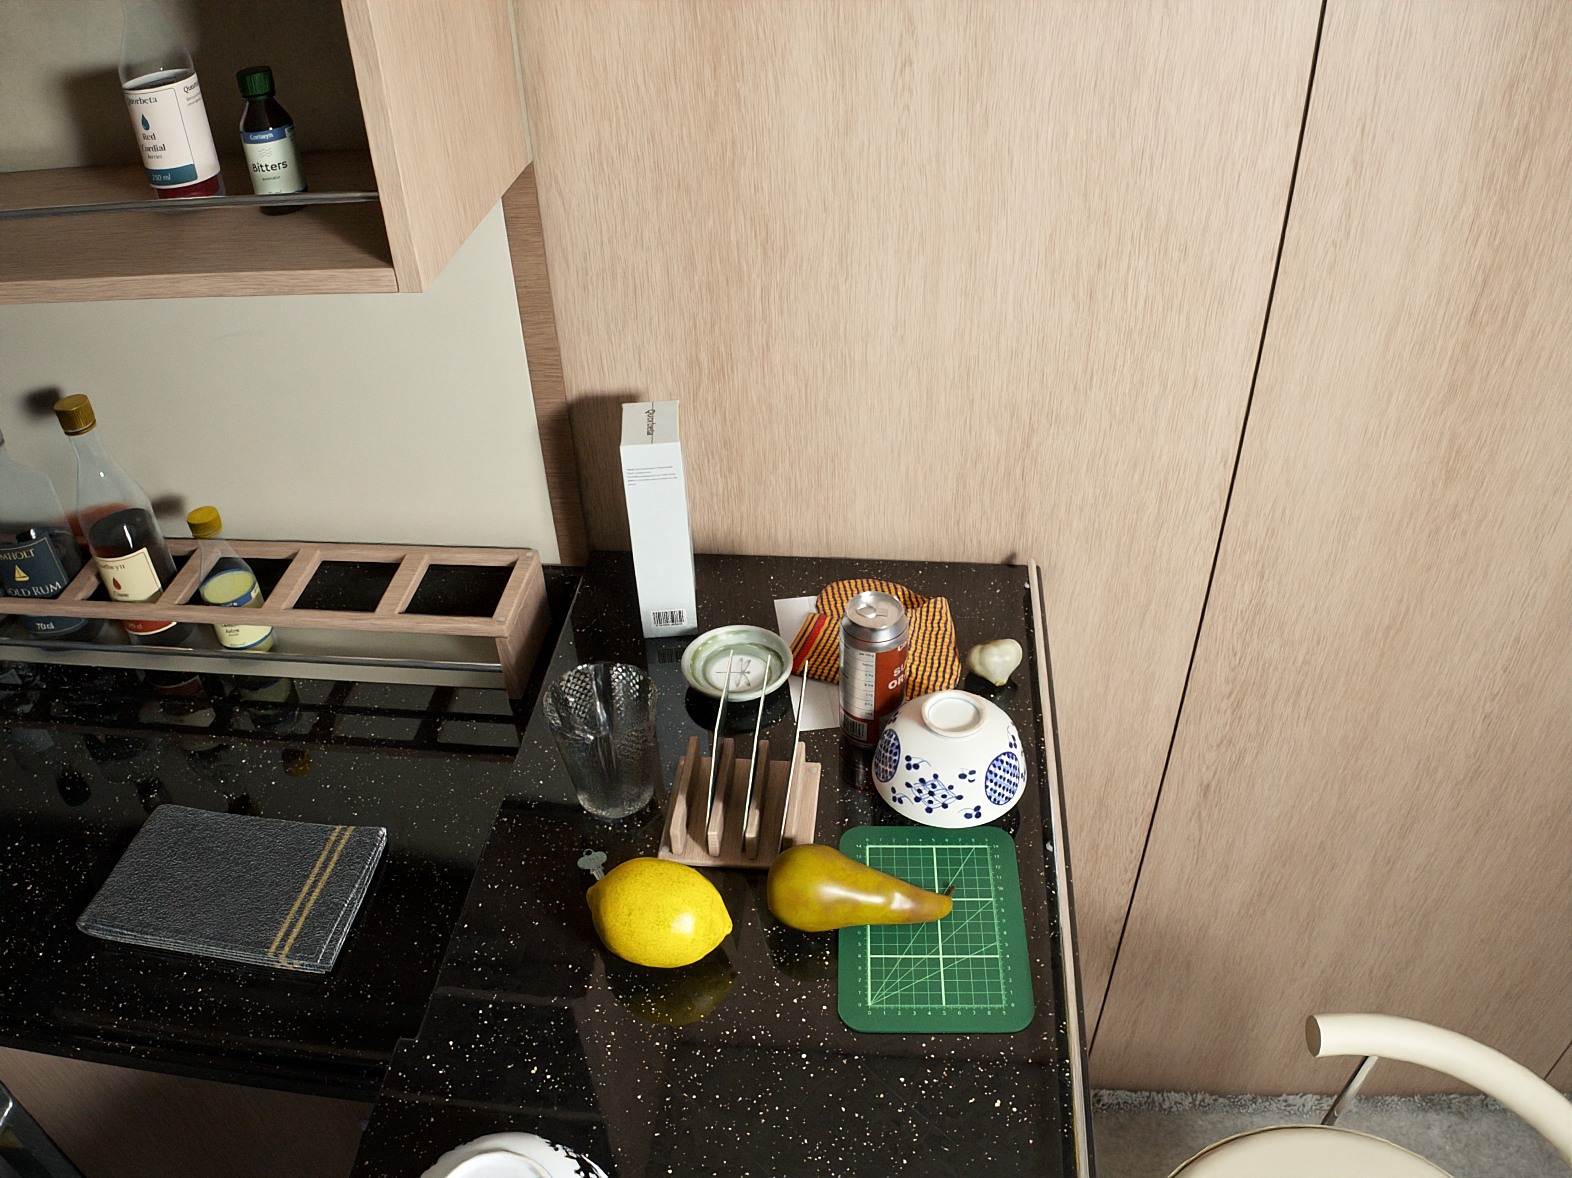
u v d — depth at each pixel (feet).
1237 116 2.992
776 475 3.821
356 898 3.198
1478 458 3.527
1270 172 3.072
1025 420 3.615
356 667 4.003
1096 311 3.375
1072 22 2.894
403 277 2.538
